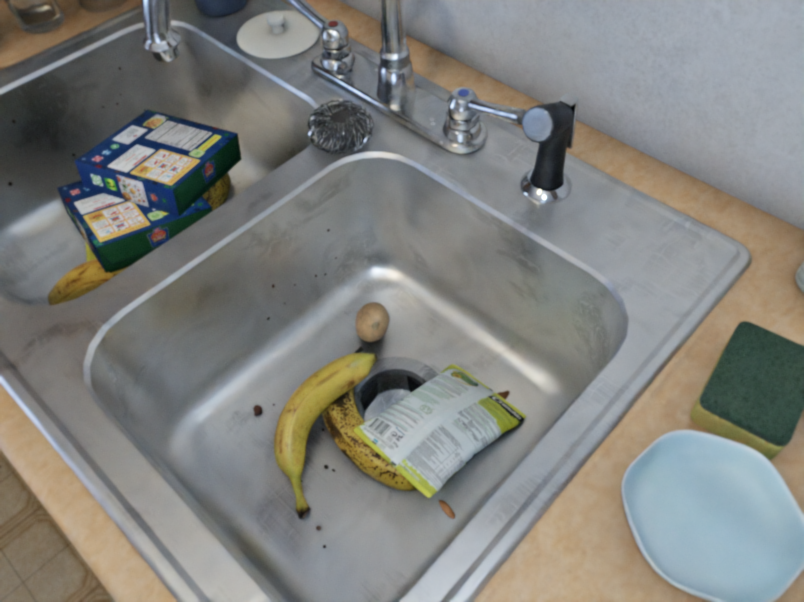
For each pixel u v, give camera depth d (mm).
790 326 596
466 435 689
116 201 774
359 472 717
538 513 501
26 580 1381
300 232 757
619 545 488
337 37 796
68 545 1419
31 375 590
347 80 810
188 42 941
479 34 802
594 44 700
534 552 487
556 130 613
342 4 942
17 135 882
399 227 826
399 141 760
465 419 703
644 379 564
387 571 655
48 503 525
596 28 687
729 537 481
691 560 471
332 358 804
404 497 699
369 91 795
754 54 595
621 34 672
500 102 800
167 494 521
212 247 674
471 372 786
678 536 482
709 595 437
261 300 766
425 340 815
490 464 717
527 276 710
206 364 751
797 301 612
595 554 485
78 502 522
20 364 597
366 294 860
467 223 731
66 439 550
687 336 590
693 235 660
